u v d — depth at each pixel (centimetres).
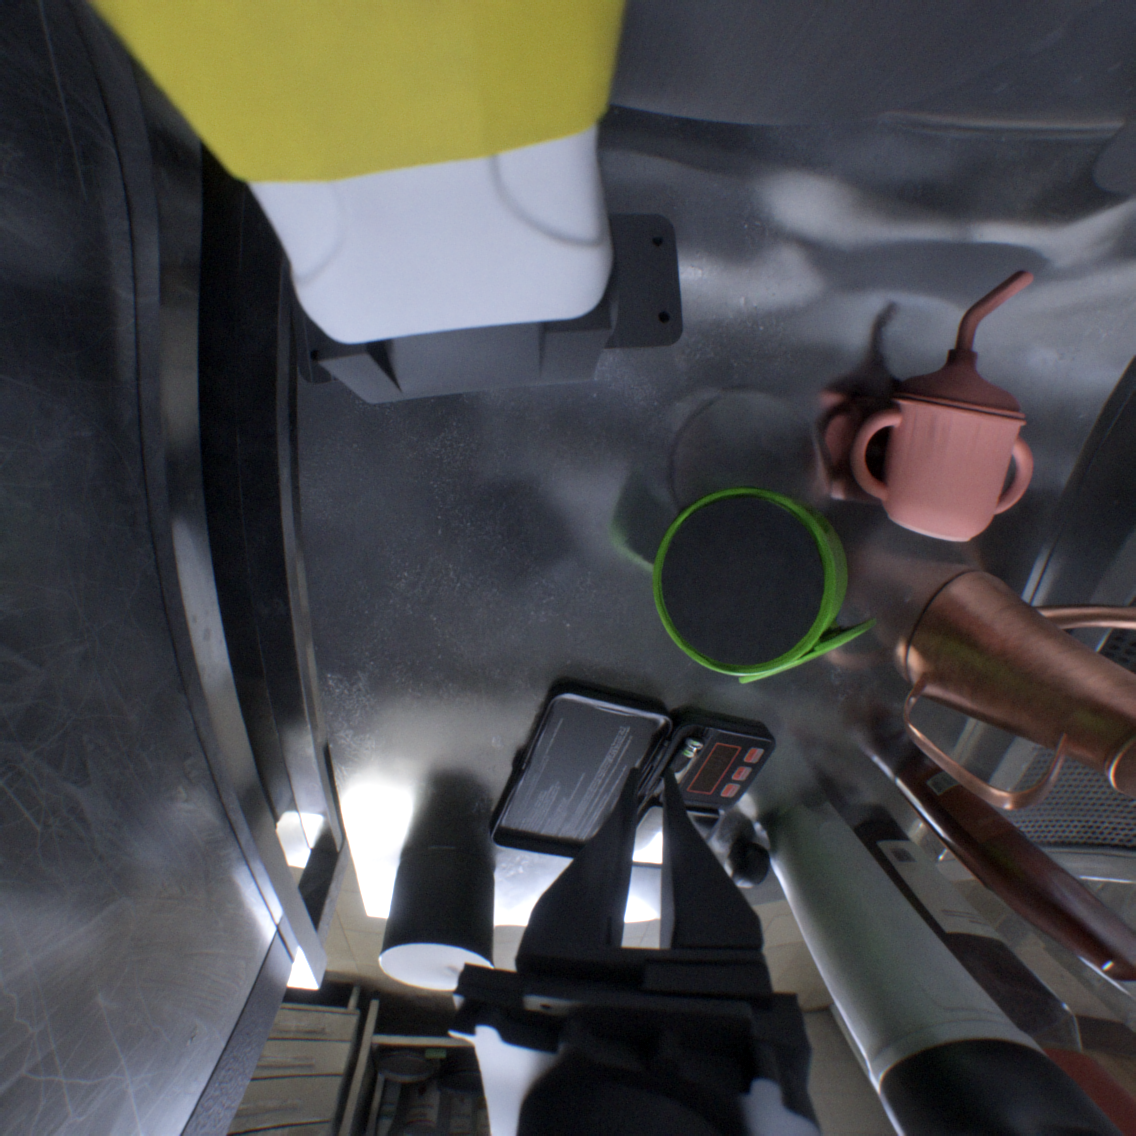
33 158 14.0
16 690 14.2
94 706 17.9
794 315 24.6
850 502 28.4
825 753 35.2
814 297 24.3
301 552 52.2
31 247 14.0
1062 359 25.7
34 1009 15.5
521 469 26.9
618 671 31.3
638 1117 7.5
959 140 21.4
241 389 34.9
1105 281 24.2
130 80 16.1
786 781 35.9
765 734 32.8
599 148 21.4
